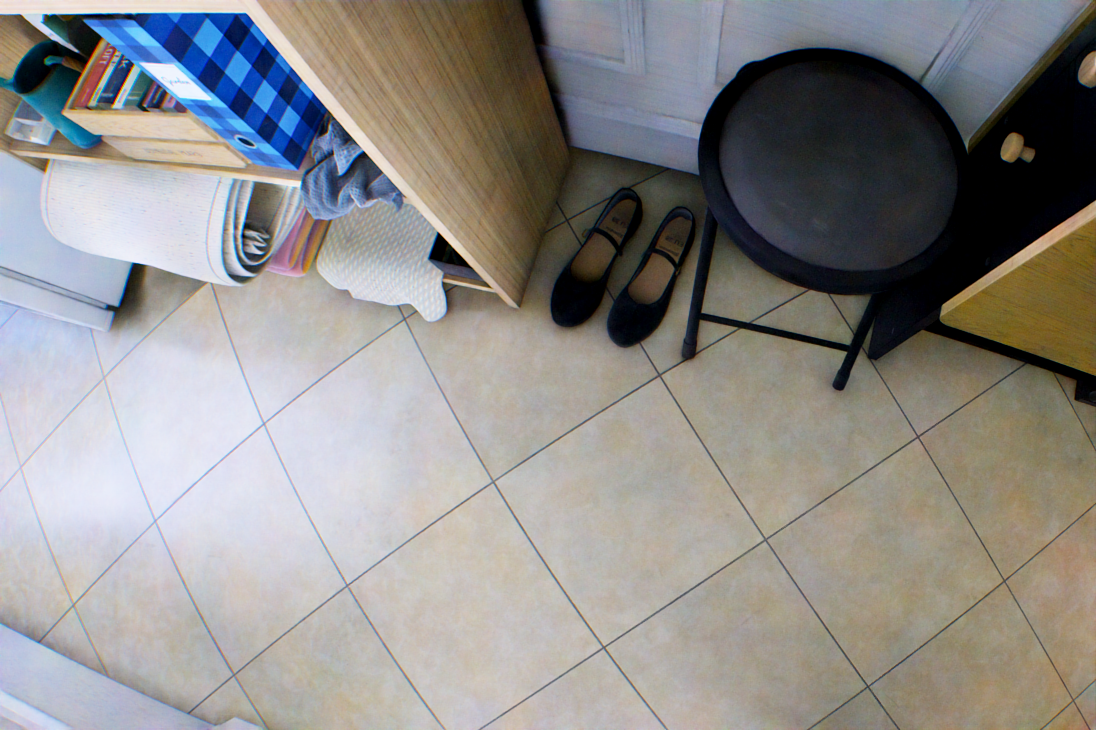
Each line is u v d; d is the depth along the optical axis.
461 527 0.839
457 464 0.842
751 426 0.978
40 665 0.490
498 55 0.526
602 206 0.920
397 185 0.455
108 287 0.580
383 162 0.409
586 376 0.906
